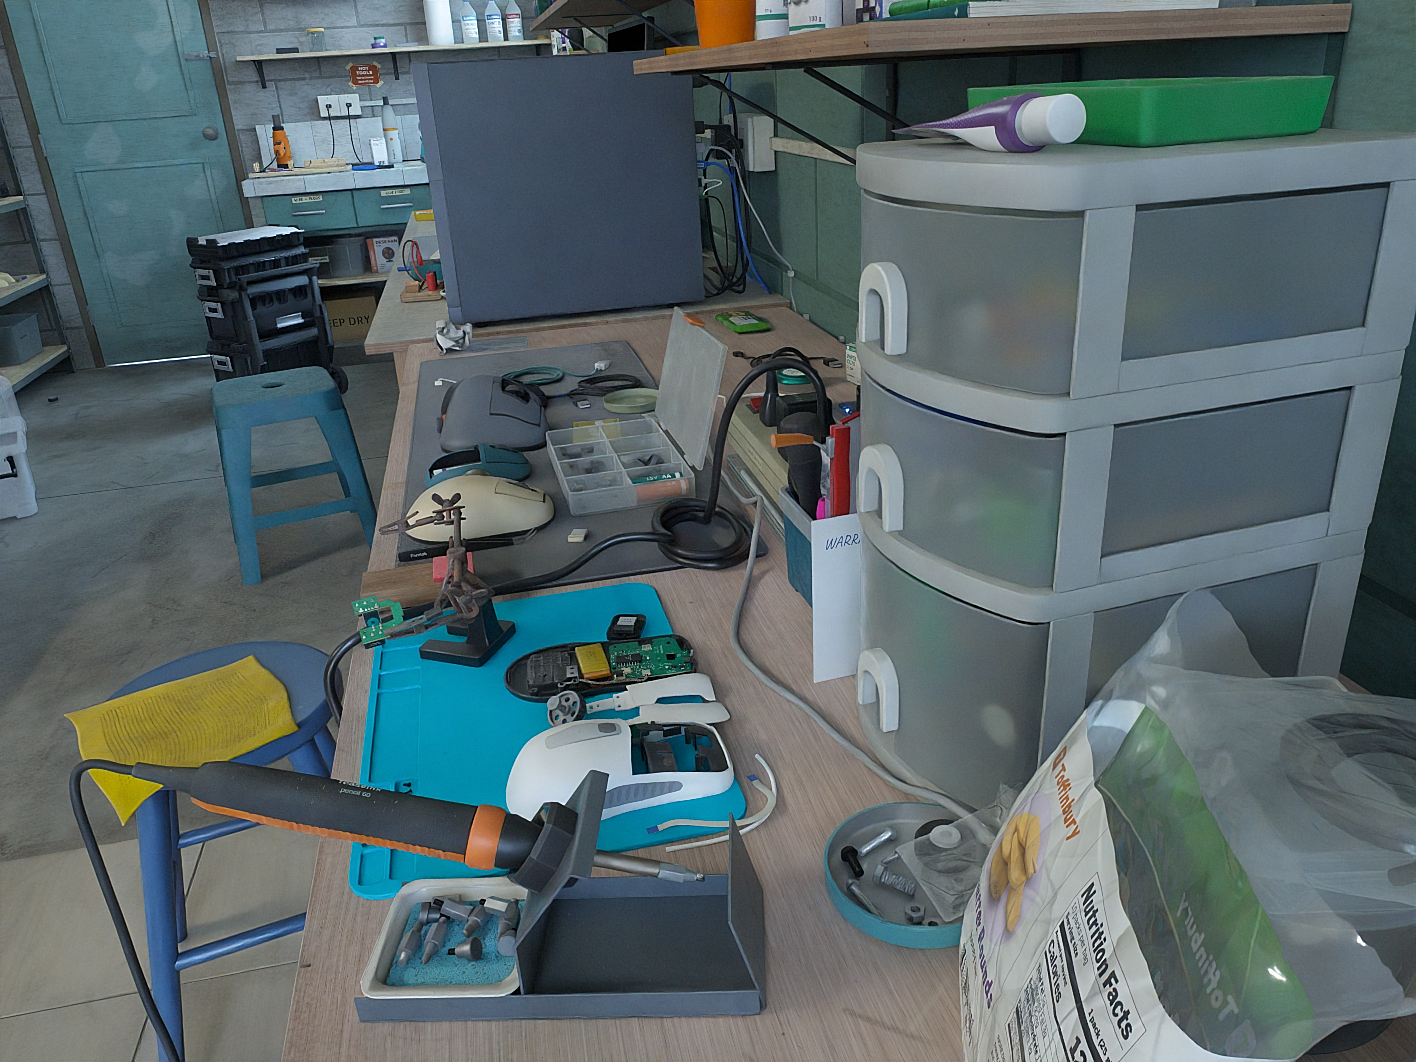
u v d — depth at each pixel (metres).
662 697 0.656
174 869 1.415
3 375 4.333
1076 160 0.395
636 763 0.594
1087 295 0.407
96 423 4.055
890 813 0.536
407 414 1.271
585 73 1.585
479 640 0.711
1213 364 0.438
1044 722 0.485
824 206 1.545
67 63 4.441
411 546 0.894
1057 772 0.382
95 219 4.690
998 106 0.436
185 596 2.577
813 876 0.507
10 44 4.365
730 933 0.473
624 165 1.648
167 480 3.387
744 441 0.988
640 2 2.373
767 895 0.497
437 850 0.430
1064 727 0.490
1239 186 0.409
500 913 0.467
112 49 4.459
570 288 1.702
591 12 2.614
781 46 0.680
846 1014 0.432
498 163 1.606
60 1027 1.375
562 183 1.638
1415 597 0.607
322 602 2.507
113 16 4.414
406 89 4.777
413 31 4.693
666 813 0.552
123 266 4.789
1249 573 0.489
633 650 0.700
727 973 0.452
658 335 1.589
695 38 2.199
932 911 0.480
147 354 4.955
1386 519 0.620
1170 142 0.434
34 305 4.767
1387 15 0.571
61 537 2.980
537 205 1.642
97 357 4.906
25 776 1.907
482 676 0.690
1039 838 0.372
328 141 4.773
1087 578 0.460
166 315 4.909
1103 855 0.326
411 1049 0.426
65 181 4.606
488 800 0.570
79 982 1.446
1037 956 0.343
